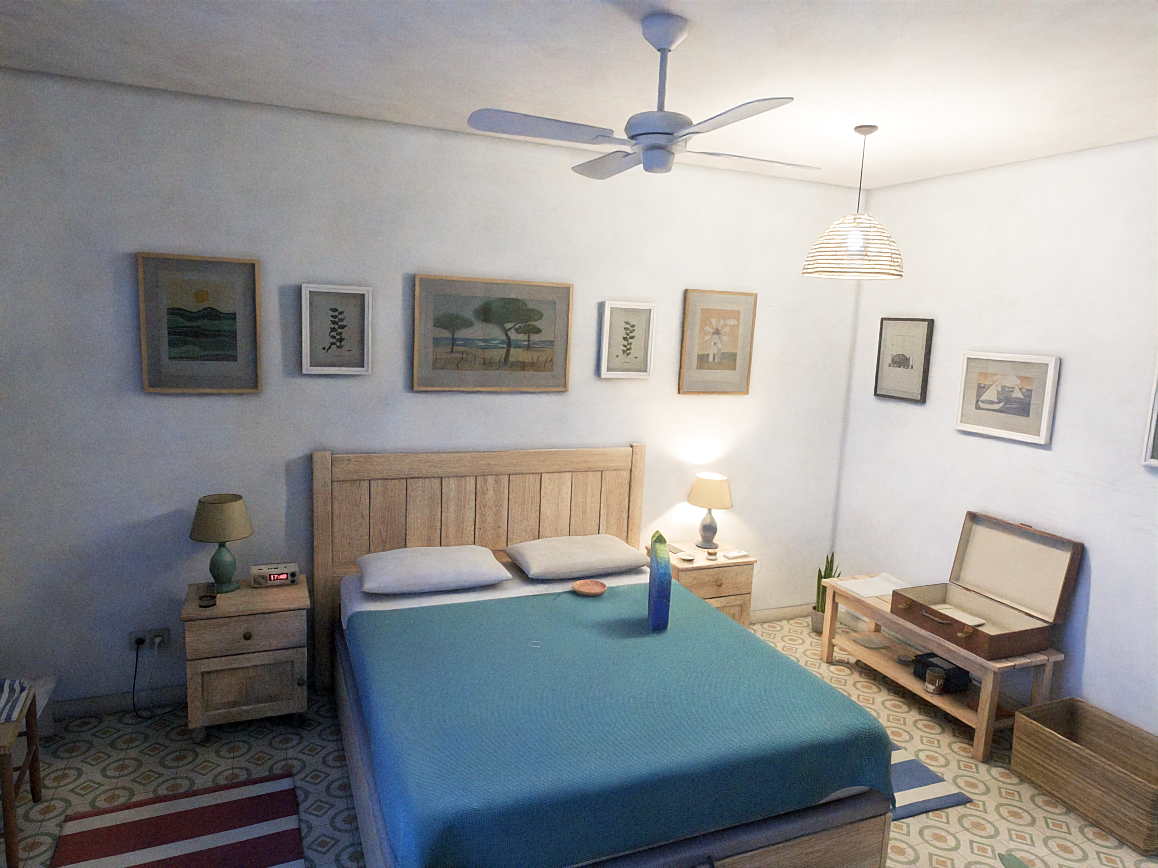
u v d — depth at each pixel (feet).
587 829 6.575
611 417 13.371
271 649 10.356
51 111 9.608
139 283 10.171
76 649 10.678
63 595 10.510
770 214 13.983
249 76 9.227
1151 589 10.165
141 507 10.713
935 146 11.079
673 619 10.363
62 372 10.094
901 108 9.273
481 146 11.755
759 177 13.769
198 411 10.802
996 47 7.170
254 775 9.659
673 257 13.348
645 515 13.961
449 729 7.380
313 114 10.774
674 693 8.307
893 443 14.289
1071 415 11.134
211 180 10.413
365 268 11.375
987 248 12.377
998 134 10.256
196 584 10.945
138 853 8.197
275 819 8.824
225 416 10.949
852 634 13.890
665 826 6.892
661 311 13.424
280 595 10.683
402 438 11.995
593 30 7.222
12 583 10.252
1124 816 9.086
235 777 9.601
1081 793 9.571
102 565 10.638
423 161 11.456
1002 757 10.886
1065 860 8.796
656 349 13.505
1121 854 8.944
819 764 7.514
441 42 7.741
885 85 8.433
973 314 12.639
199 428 10.842
